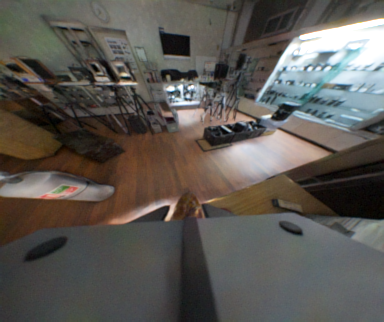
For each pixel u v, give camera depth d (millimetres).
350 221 198
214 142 1571
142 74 2930
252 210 294
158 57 2724
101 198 918
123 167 1277
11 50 1982
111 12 1964
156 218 61
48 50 2110
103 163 1323
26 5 1680
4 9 1655
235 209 295
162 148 1606
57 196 627
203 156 1477
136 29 2225
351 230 177
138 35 2304
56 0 1718
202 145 1689
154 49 2572
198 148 1627
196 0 2097
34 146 1223
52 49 2114
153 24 2238
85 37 2105
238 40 2531
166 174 1206
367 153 493
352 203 297
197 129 2159
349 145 1444
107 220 827
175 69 3005
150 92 3408
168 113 2924
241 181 1152
